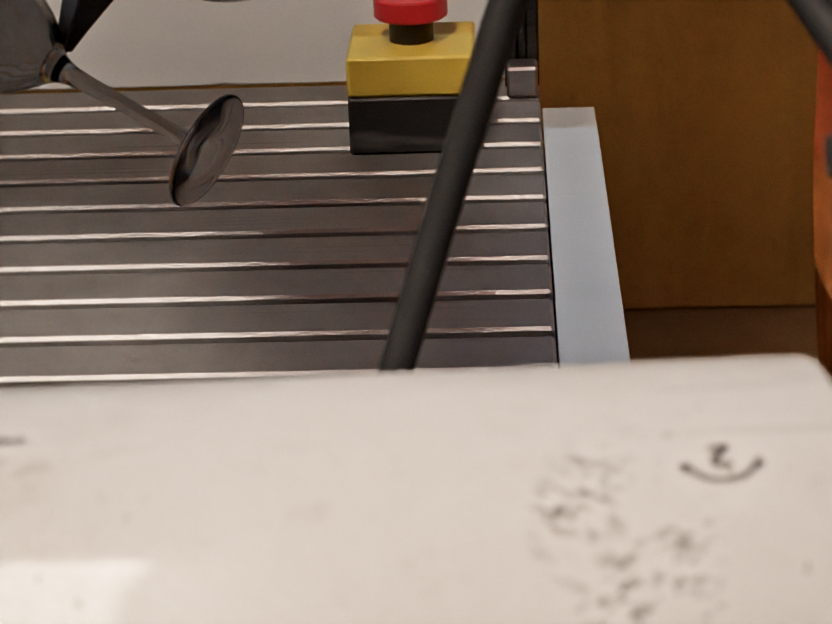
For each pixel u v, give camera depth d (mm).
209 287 972
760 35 2626
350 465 255
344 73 1256
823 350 2117
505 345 899
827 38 373
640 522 245
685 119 2673
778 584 238
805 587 238
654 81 2655
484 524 246
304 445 259
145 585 241
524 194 1069
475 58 411
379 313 936
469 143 411
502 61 411
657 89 2659
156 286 976
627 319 2754
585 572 240
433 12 1121
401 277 974
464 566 241
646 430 259
